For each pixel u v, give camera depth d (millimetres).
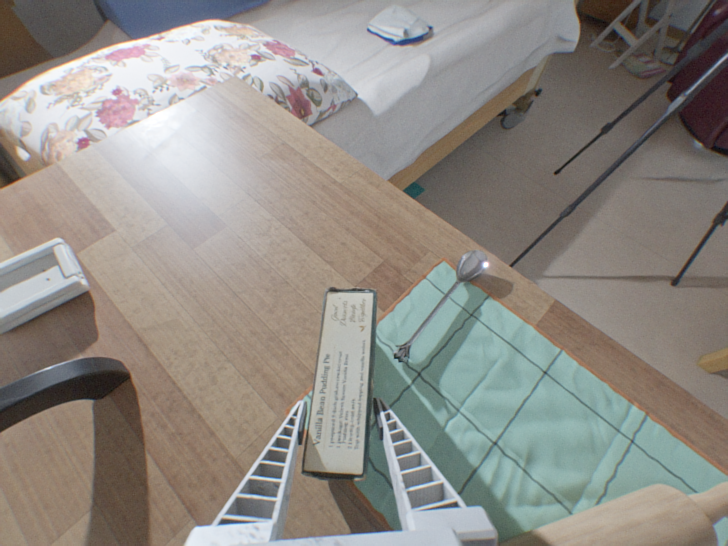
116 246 334
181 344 289
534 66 1427
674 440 260
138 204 359
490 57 1129
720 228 1637
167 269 323
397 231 349
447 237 347
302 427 170
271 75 735
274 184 377
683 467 251
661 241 1593
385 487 241
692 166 1835
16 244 333
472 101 1203
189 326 296
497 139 1907
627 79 2206
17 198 360
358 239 344
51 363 279
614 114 2033
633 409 270
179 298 309
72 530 227
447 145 1364
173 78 657
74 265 306
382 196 371
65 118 601
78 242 335
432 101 1031
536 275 1492
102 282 315
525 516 235
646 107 2071
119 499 236
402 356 272
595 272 1505
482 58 1107
